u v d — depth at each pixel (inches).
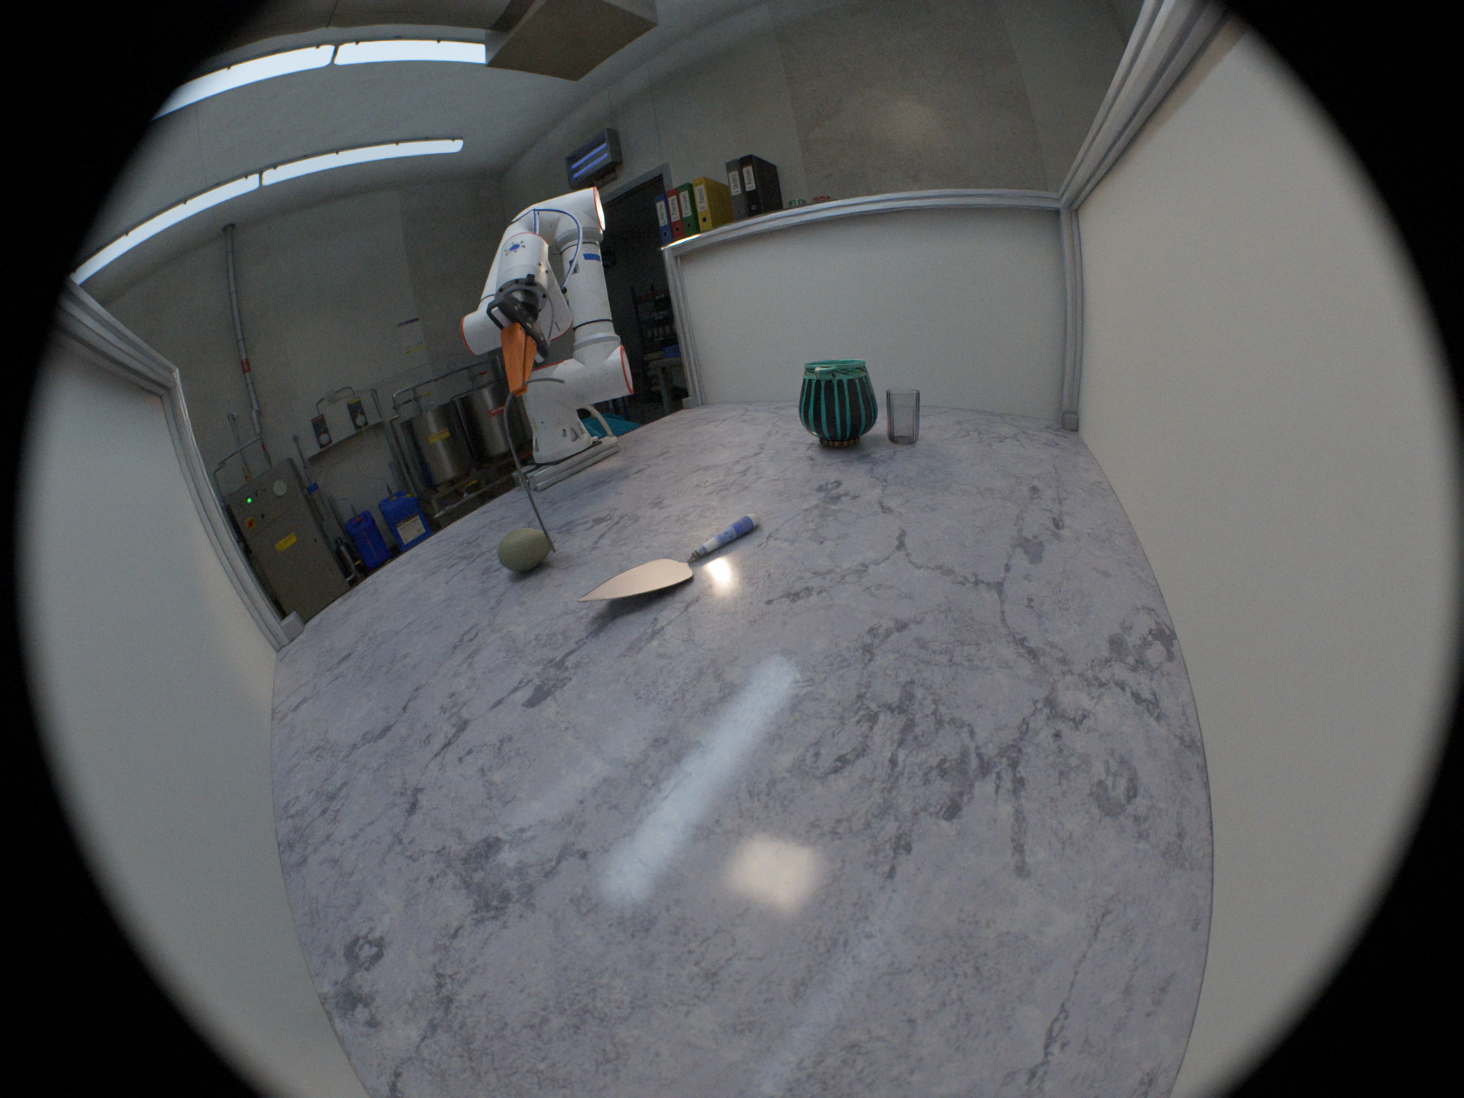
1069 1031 2.12
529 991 4.46
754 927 6.04
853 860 7.04
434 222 83.26
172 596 5.52
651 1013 4.38
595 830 8.29
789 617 14.47
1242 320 4.49
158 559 4.88
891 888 6.29
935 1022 3.49
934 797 7.90
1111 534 15.04
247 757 6.90
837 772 9.07
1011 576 14.15
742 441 34.53
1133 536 14.50
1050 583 13.29
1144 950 2.70
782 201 65.77
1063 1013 2.54
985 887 5.67
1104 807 6.03
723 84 51.91
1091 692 8.88
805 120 51.95
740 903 6.55
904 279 32.74
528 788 9.37
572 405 32.69
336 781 8.66
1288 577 3.63
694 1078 3.09
